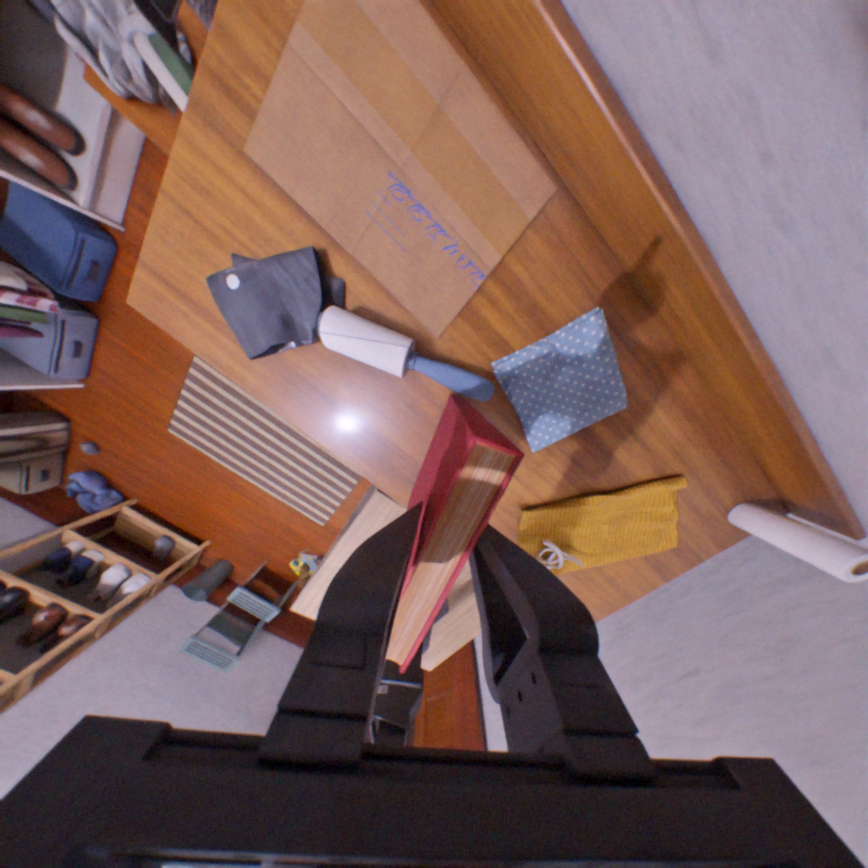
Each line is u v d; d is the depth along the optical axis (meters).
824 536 0.253
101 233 0.876
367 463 0.315
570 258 0.226
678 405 0.276
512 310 0.244
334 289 0.235
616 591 0.395
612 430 0.290
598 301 0.239
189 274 0.238
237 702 1.268
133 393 1.157
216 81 0.187
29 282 0.809
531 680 0.052
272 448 1.245
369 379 0.274
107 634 1.141
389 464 0.314
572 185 0.201
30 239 0.827
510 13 0.144
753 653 0.314
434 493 0.116
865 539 0.279
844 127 0.104
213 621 1.344
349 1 0.168
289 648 1.596
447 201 0.210
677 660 0.363
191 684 1.206
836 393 0.187
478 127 0.192
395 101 0.187
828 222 0.127
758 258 0.160
